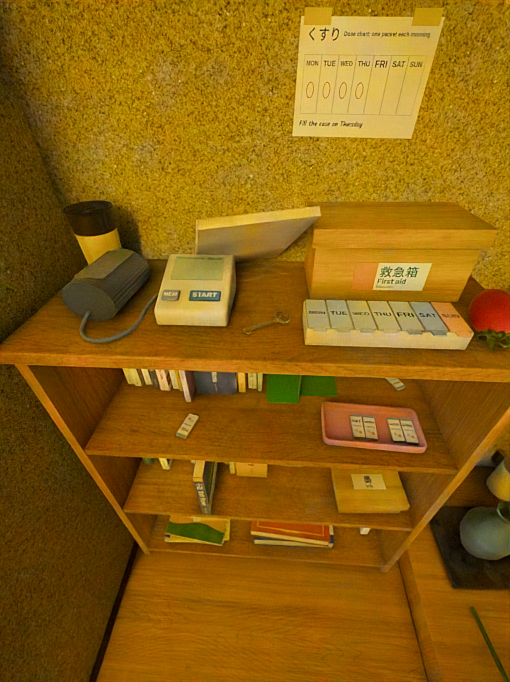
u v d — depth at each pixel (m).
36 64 0.518
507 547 0.818
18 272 0.550
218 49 0.491
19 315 0.555
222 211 0.648
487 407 0.515
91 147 0.589
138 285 0.545
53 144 0.590
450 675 0.739
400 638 0.859
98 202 0.601
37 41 0.499
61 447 0.677
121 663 0.829
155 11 0.469
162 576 0.977
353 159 0.574
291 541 0.955
